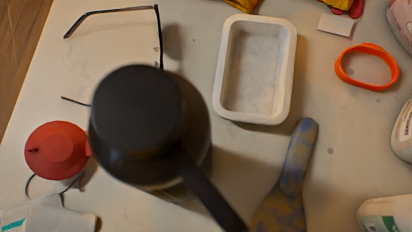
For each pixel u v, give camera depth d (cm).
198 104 26.9
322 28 55.6
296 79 53.8
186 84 27.4
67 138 48.4
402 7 51.2
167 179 26.1
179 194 36.5
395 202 39.1
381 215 41.0
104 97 23.0
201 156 26.9
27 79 54.3
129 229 48.7
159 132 22.4
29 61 135.4
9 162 51.2
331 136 51.5
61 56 55.2
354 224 48.5
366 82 53.5
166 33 56.0
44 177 47.4
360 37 55.3
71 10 57.2
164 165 25.4
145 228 48.7
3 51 136.5
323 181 49.9
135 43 55.6
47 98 53.5
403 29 52.5
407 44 53.0
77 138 49.3
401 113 50.9
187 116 25.6
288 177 48.9
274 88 53.2
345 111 52.4
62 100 53.4
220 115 49.0
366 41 55.2
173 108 22.8
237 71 53.9
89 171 50.7
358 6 56.2
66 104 53.3
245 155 51.0
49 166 47.3
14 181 50.5
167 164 25.4
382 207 41.4
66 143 48.2
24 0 141.9
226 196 49.6
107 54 55.2
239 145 51.4
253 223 48.1
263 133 51.8
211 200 24.2
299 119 51.3
